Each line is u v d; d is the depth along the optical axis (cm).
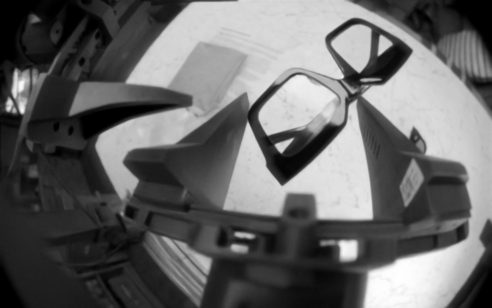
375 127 8.0
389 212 6.7
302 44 35.0
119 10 7.2
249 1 41.3
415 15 41.1
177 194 7.4
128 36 207.7
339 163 31.0
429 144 24.1
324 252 5.3
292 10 36.5
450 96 21.1
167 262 36.2
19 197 84.0
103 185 176.2
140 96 6.7
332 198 30.8
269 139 11.7
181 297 128.4
